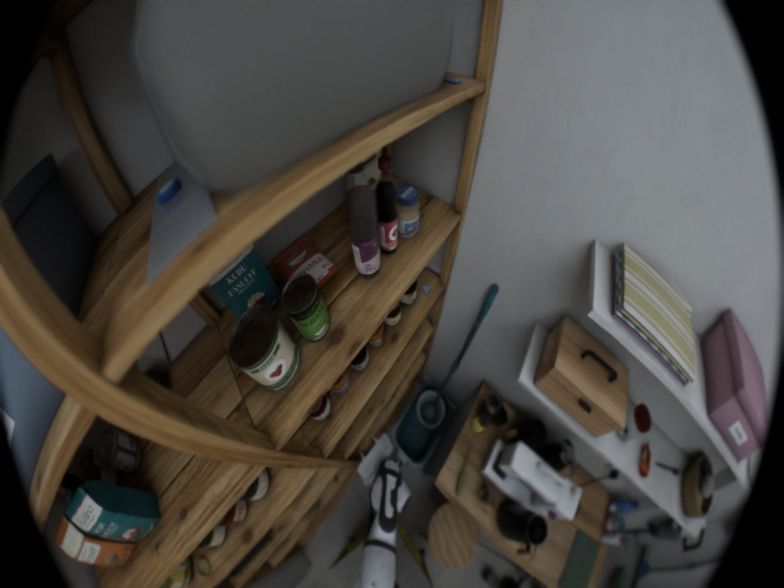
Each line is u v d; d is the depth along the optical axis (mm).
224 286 360
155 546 185
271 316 347
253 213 159
